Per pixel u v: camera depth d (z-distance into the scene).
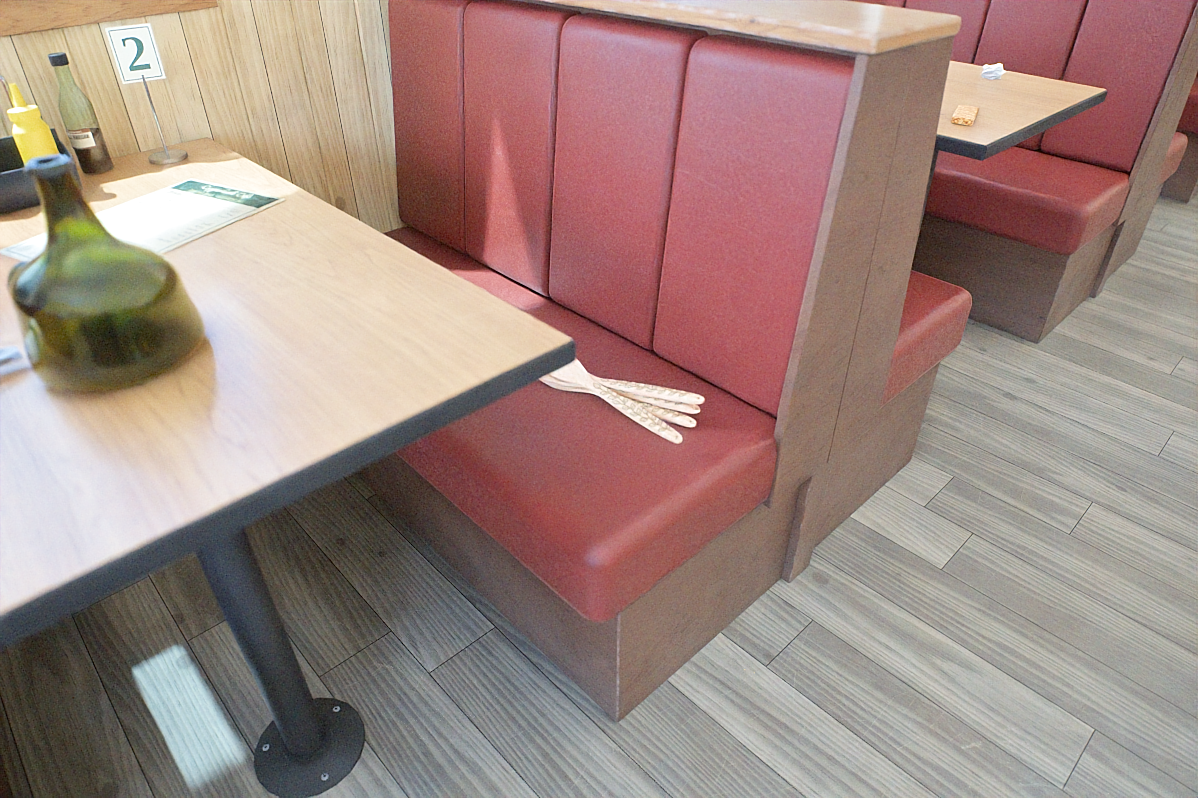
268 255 1.019
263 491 0.638
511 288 1.581
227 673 1.343
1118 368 2.171
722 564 1.285
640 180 1.234
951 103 1.695
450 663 1.366
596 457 1.131
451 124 1.564
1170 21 2.010
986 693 1.309
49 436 0.693
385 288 0.937
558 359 0.829
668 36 1.120
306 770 1.185
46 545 0.579
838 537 1.623
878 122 0.966
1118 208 2.210
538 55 1.314
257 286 0.943
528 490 1.075
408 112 1.666
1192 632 1.407
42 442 0.686
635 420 1.187
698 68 1.085
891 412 1.569
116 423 0.710
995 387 2.089
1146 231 3.017
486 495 1.122
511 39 1.351
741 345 1.189
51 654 1.369
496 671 1.352
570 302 1.463
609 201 1.301
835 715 1.279
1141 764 1.195
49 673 1.335
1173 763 1.195
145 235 1.072
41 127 1.146
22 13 1.198
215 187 1.234
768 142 1.041
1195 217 3.153
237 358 0.804
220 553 0.921
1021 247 2.196
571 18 1.252
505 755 1.222
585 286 1.416
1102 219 2.118
